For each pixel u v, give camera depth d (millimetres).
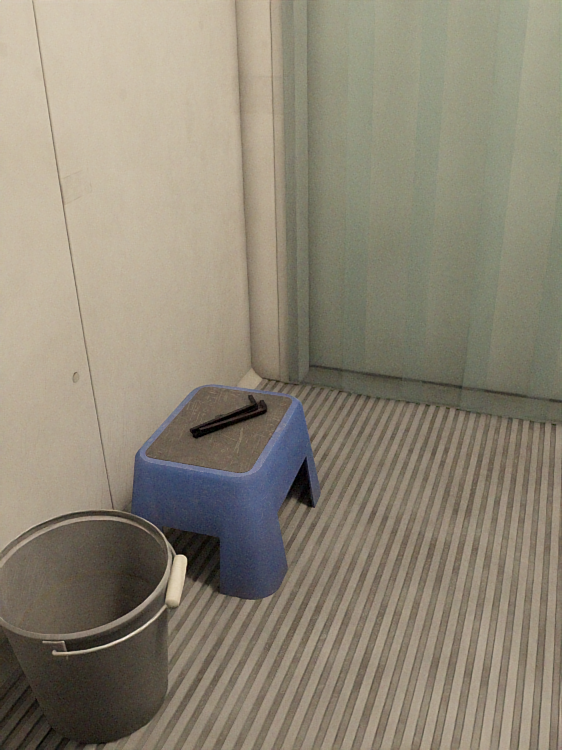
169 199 1323
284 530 1312
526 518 1318
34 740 921
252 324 1801
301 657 1041
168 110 1271
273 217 1648
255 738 921
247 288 1751
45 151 975
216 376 1650
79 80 1021
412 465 1487
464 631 1077
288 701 972
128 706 896
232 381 1746
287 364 1813
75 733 905
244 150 1600
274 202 1631
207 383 1608
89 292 1126
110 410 1236
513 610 1116
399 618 1107
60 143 1003
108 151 1117
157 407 1398
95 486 1224
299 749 908
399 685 991
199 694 986
